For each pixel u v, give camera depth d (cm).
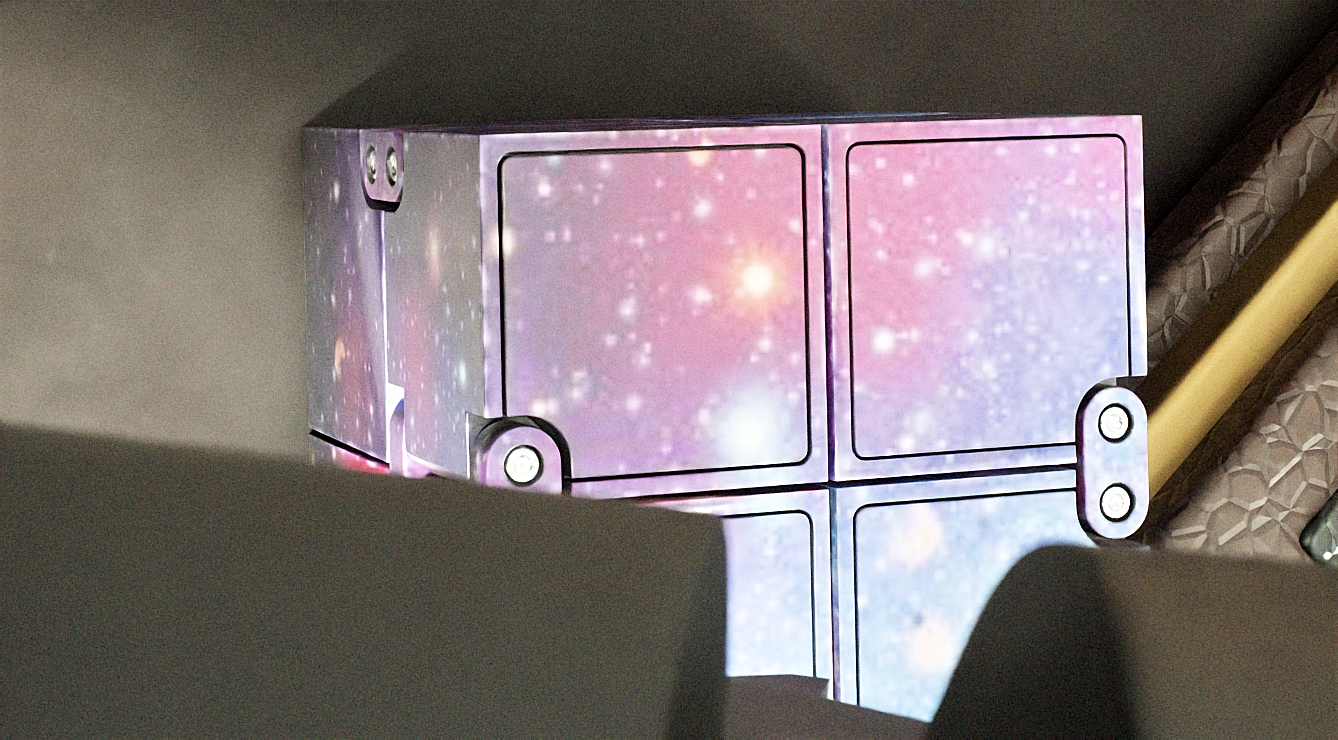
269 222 19.1
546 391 15.6
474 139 15.5
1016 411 16.5
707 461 15.9
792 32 20.4
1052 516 16.6
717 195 15.9
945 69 20.8
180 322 18.9
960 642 16.4
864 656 16.2
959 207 16.4
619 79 20.0
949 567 16.4
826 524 16.1
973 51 20.9
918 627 16.3
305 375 19.2
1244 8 21.7
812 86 20.5
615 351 15.7
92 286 18.7
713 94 20.2
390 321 17.2
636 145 15.7
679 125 16.7
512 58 19.7
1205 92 21.6
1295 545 19.9
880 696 16.3
